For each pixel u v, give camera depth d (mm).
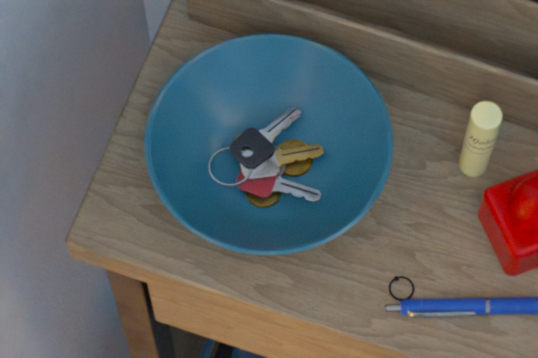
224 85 915
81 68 1111
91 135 1195
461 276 890
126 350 1586
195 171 903
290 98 923
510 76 883
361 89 898
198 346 1710
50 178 1121
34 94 1022
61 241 1205
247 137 910
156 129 886
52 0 996
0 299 1091
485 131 859
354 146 901
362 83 897
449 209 907
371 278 889
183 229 902
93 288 1359
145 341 1071
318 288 887
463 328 876
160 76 945
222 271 891
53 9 1004
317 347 951
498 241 880
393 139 927
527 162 920
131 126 931
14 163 1026
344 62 901
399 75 929
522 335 874
